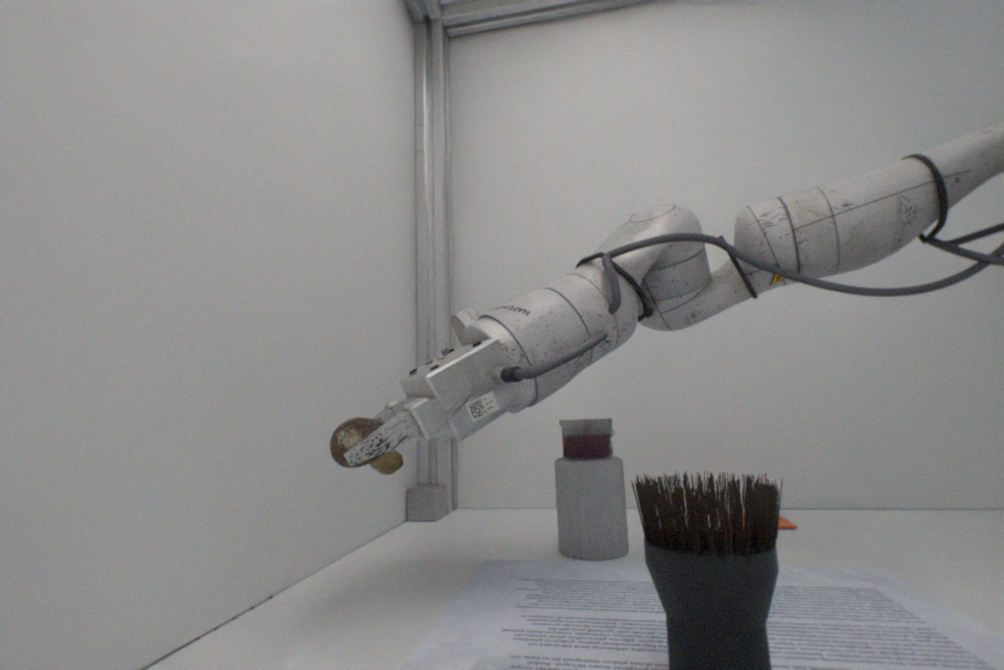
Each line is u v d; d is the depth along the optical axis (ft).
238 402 1.089
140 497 0.849
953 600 0.998
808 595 1.048
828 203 1.200
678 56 2.256
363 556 1.462
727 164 2.142
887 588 1.071
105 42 0.840
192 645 0.916
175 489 0.918
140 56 0.905
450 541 1.599
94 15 0.824
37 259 0.716
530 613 1.005
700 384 2.031
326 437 1.421
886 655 0.792
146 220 0.895
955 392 1.854
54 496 0.718
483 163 2.365
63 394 0.739
